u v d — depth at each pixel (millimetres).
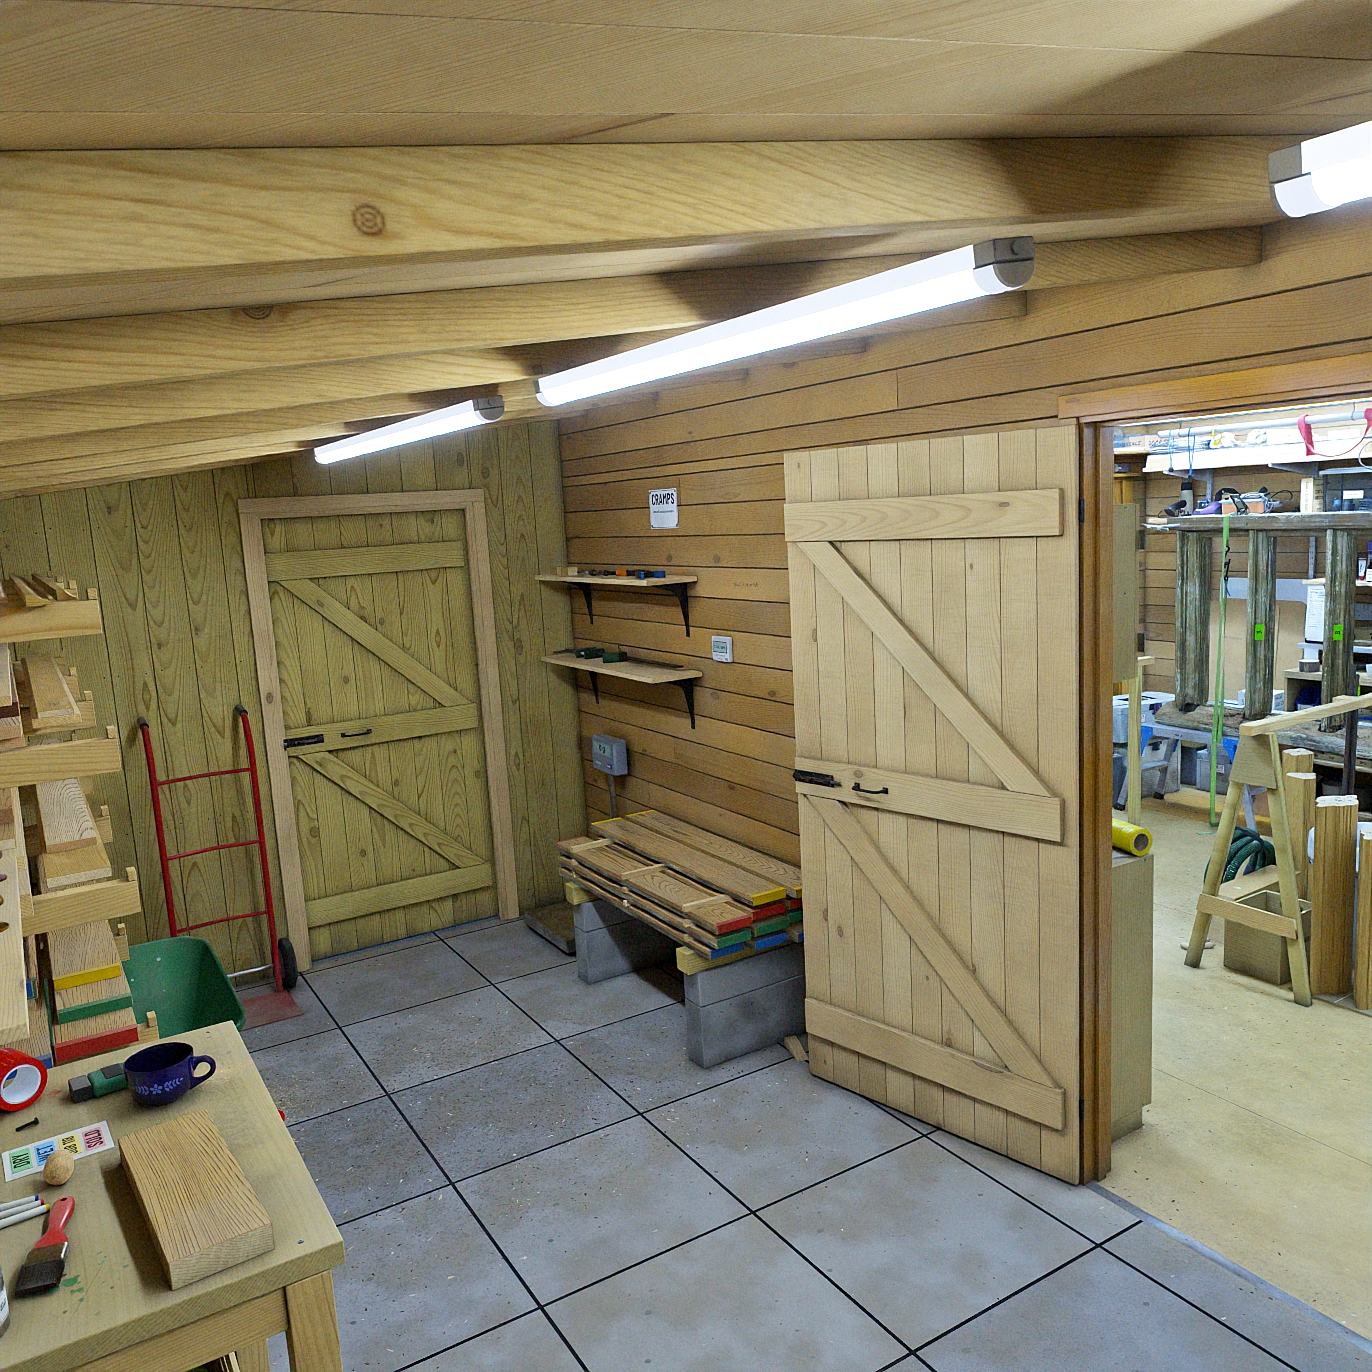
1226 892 4441
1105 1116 2946
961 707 2941
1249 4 758
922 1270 2662
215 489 4320
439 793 4976
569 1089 3595
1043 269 1922
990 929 3005
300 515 4494
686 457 4151
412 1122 3451
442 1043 3962
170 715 4323
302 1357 1513
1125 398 2521
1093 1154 2956
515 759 5096
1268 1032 3704
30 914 2128
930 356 3035
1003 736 2883
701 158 882
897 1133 3241
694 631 4264
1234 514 5637
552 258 1293
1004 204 1054
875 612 3098
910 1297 2575
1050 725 2786
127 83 579
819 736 3342
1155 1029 3768
